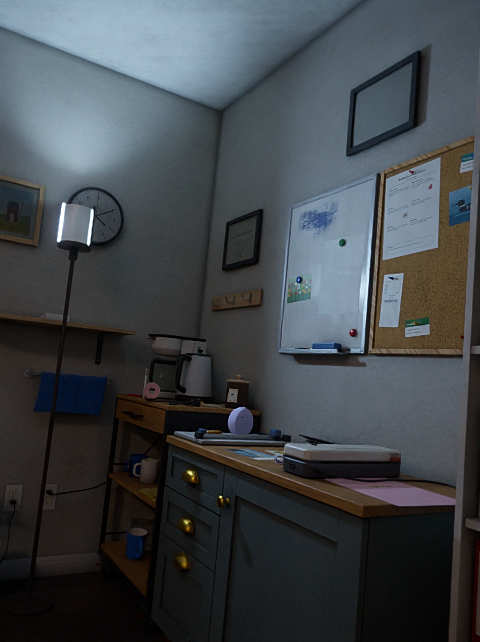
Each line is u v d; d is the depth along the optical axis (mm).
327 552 1171
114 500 2598
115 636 1939
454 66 1617
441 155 1598
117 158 2672
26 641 1849
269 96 2555
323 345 1883
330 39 2188
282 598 1281
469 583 1054
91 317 2575
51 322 2267
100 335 2589
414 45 1773
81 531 2512
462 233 1497
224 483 1564
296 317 2113
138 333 2693
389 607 1111
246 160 2668
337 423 1847
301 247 2147
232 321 2573
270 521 1362
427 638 1165
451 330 1486
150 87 2778
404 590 1135
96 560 2531
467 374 1081
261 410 2259
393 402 1645
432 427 1511
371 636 1083
